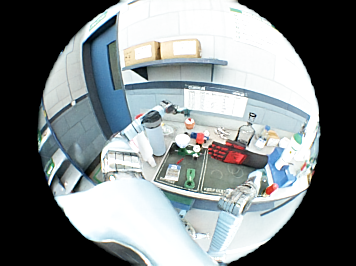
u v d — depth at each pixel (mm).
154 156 568
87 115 1182
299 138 245
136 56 466
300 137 240
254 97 561
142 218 83
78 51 590
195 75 619
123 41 544
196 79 635
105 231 54
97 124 1425
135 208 92
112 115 1364
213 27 374
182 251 55
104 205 81
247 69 474
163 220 92
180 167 506
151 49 430
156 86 749
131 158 222
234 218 149
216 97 661
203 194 380
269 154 492
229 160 481
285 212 478
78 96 936
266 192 282
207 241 609
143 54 453
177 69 628
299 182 242
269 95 501
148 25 439
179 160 532
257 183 210
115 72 1522
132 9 313
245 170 449
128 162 209
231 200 166
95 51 751
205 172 473
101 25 392
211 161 525
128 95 875
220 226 165
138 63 477
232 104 649
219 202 185
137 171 201
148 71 686
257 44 331
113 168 180
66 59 444
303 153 341
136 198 107
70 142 898
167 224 89
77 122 1010
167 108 546
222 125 747
